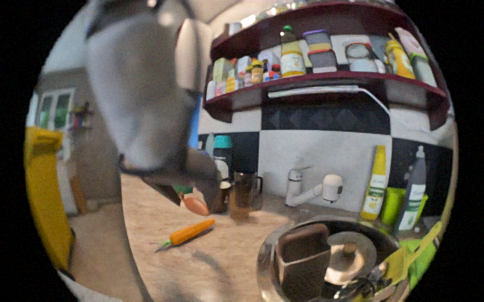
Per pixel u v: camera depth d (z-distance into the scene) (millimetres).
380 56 230
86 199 1266
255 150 690
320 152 481
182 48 763
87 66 873
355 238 240
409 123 204
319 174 485
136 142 75
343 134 414
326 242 171
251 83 503
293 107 550
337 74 254
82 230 684
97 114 1414
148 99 65
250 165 714
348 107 393
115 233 1029
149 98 65
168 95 76
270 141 631
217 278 173
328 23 290
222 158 605
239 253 247
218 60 649
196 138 1059
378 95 253
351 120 389
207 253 239
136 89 55
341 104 410
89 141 1351
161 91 69
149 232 265
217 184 164
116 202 1780
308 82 330
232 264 213
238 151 766
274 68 483
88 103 1152
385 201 263
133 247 192
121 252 794
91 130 1362
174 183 146
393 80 144
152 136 79
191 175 135
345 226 327
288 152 574
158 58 55
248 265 211
